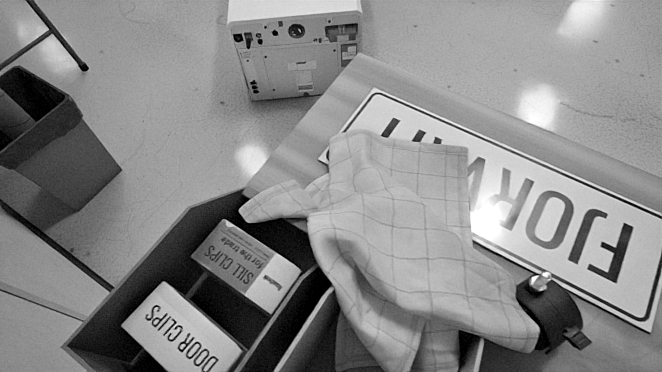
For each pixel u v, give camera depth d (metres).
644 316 0.381
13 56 1.591
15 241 0.898
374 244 0.349
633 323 0.378
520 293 0.353
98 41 1.960
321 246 0.326
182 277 0.384
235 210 0.413
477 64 1.799
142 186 1.537
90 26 2.018
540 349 0.350
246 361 0.282
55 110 1.211
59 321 0.523
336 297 0.338
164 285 0.333
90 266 1.383
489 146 0.483
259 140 1.628
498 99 1.693
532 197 0.447
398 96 0.532
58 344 0.433
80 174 1.414
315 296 0.373
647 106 1.649
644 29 1.875
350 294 0.317
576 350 0.371
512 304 0.340
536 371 0.363
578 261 0.409
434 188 0.456
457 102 0.523
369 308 0.338
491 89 1.722
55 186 1.350
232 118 1.690
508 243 0.422
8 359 0.316
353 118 0.512
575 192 0.449
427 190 0.455
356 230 0.341
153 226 1.451
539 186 0.454
